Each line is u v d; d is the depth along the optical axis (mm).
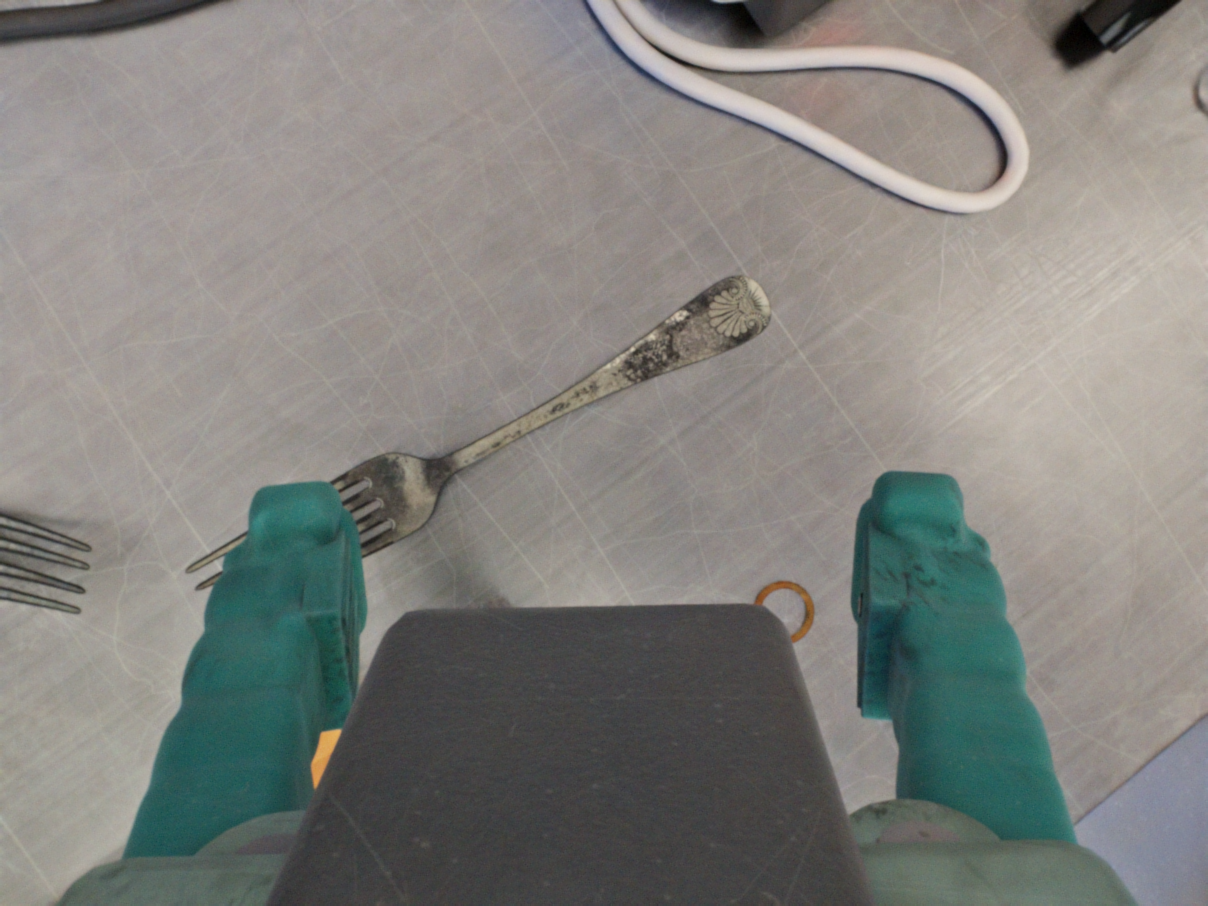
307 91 292
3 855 280
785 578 316
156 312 286
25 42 279
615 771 57
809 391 317
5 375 279
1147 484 336
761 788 55
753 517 314
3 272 279
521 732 60
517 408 302
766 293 314
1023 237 328
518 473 302
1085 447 332
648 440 309
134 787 286
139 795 286
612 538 307
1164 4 305
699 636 71
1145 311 335
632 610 75
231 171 288
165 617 287
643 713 62
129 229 284
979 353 326
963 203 317
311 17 292
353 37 293
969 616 143
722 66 306
